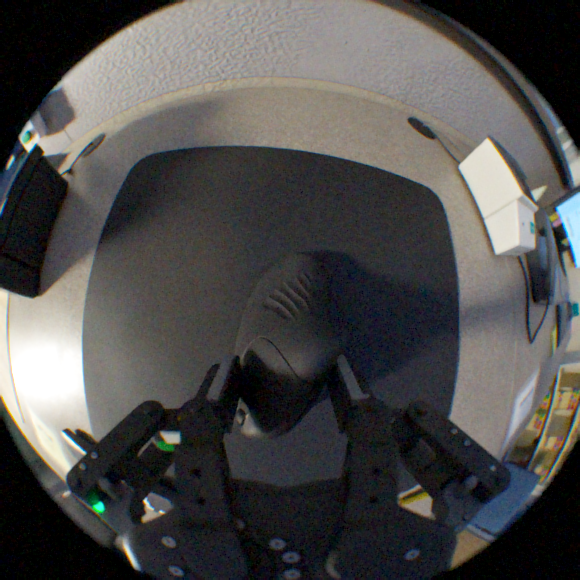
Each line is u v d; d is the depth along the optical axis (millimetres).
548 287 171
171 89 168
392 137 215
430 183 206
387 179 189
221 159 170
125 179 155
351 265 165
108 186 156
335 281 161
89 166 157
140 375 129
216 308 147
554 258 149
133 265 143
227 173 168
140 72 98
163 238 150
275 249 159
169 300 143
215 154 171
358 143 201
